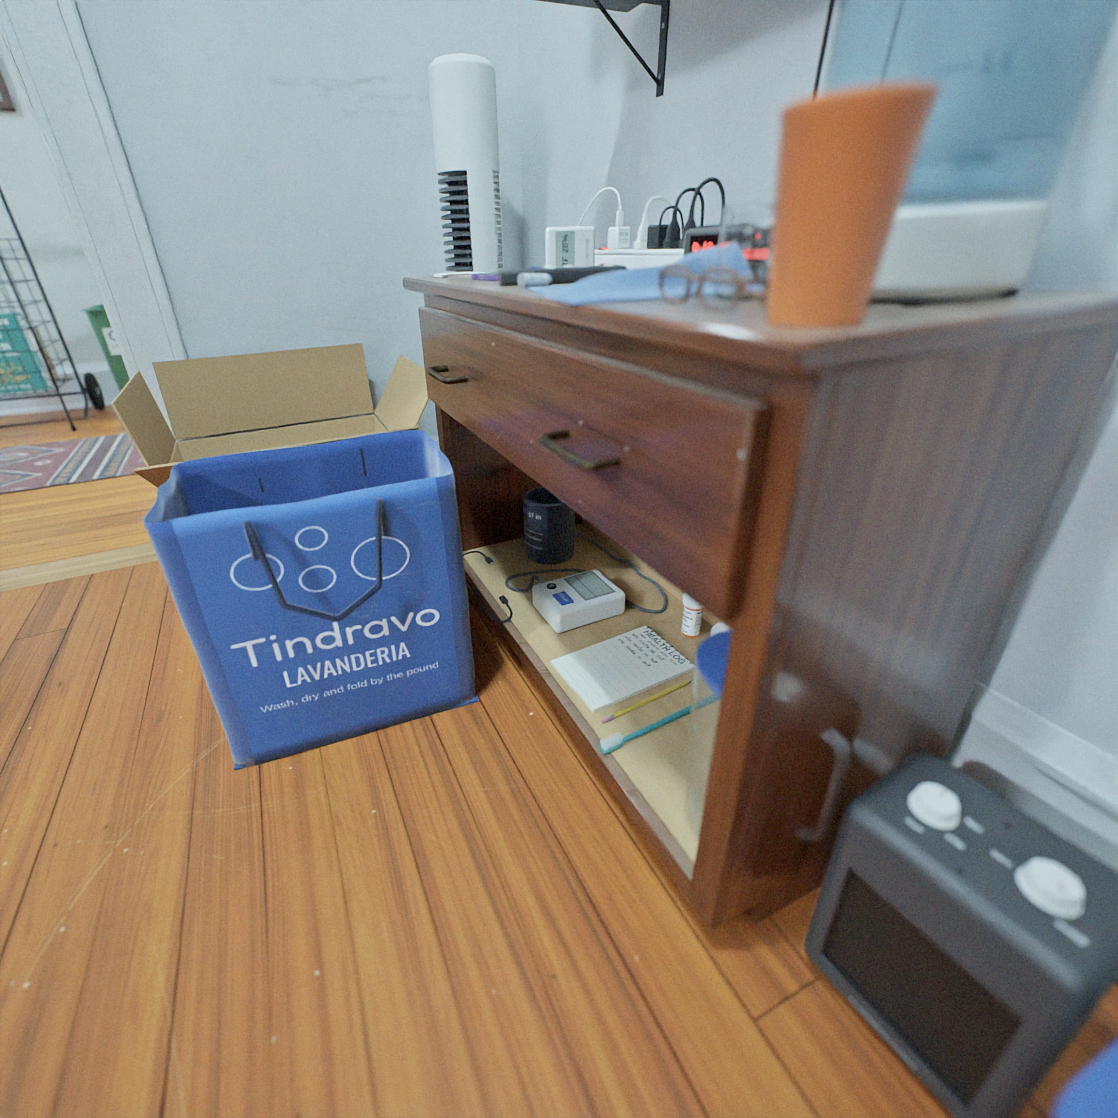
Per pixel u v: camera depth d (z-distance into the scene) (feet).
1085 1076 0.988
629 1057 1.758
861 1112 1.652
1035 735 2.045
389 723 2.964
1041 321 1.260
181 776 2.735
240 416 4.283
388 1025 1.845
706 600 1.458
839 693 1.644
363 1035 1.825
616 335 1.506
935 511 1.469
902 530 1.440
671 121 3.032
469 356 2.693
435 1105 1.679
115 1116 1.698
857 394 1.167
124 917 2.174
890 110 0.936
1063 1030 1.306
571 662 3.003
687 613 3.126
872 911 1.653
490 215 3.940
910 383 1.223
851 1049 1.769
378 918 2.132
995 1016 1.423
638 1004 1.873
